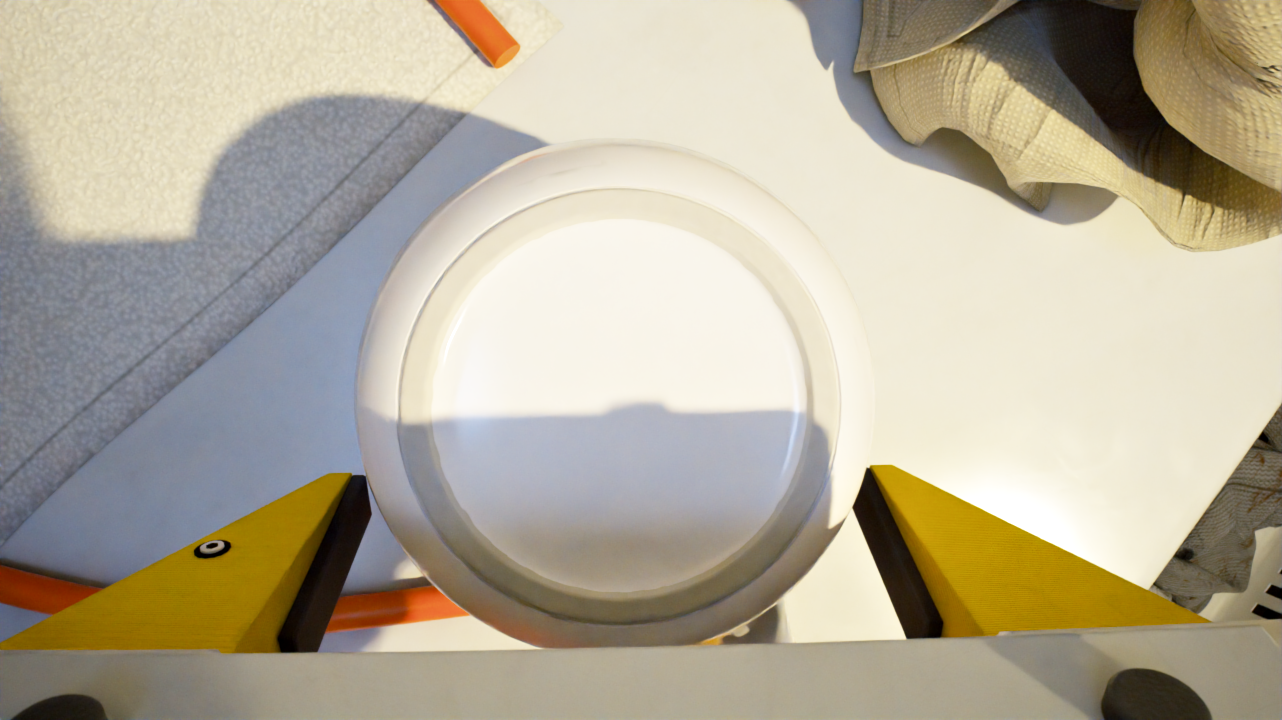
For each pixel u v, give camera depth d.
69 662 0.056
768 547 0.097
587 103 0.201
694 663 0.057
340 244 0.198
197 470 0.196
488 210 0.097
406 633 0.199
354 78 0.197
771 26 0.204
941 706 0.054
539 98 0.200
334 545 0.109
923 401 0.206
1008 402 0.208
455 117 0.199
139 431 0.195
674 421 0.098
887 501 0.118
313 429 0.197
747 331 0.099
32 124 0.193
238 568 0.098
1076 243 0.209
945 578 0.097
